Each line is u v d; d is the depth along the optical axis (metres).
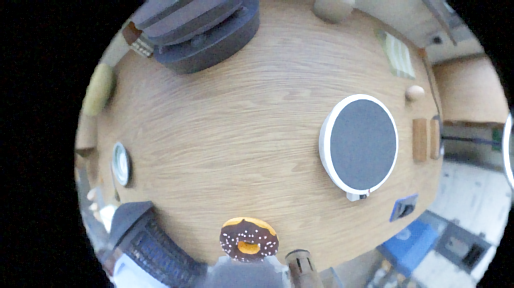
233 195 0.178
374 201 0.240
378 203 0.244
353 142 0.159
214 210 0.176
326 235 0.228
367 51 0.180
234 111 0.159
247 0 0.080
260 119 0.169
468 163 0.408
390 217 0.266
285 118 0.175
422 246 0.575
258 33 0.138
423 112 0.244
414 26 0.125
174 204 0.157
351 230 0.241
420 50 0.194
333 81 0.179
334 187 0.210
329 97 0.182
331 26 0.156
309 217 0.211
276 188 0.190
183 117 0.142
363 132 0.160
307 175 0.196
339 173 0.163
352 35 0.167
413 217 0.317
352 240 0.249
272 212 0.196
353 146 0.160
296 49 0.157
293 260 0.193
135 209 0.079
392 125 0.171
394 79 0.203
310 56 0.164
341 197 0.217
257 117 0.167
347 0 0.085
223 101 0.153
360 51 0.177
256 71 0.154
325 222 0.220
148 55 0.071
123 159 0.102
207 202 0.171
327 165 0.158
